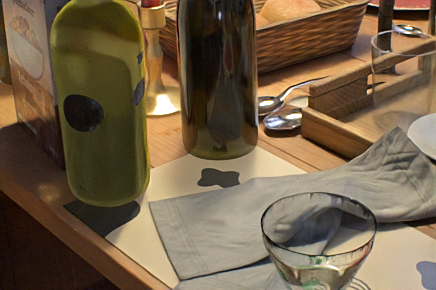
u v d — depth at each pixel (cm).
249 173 89.6
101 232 80.8
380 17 108.2
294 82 109.1
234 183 88.0
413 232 79.5
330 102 96.6
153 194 86.5
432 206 81.0
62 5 84.0
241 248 77.1
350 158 91.6
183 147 95.1
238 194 84.1
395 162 86.0
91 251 80.4
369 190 83.2
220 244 77.9
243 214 81.7
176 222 81.5
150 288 73.7
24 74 94.1
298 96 105.2
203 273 74.3
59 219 83.8
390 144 86.6
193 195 85.8
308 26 110.8
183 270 74.8
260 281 73.4
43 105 91.0
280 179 87.6
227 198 84.3
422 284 72.6
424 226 80.5
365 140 89.1
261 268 75.0
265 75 111.2
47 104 89.8
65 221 83.0
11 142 97.1
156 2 98.5
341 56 116.1
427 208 80.9
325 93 95.7
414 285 72.6
